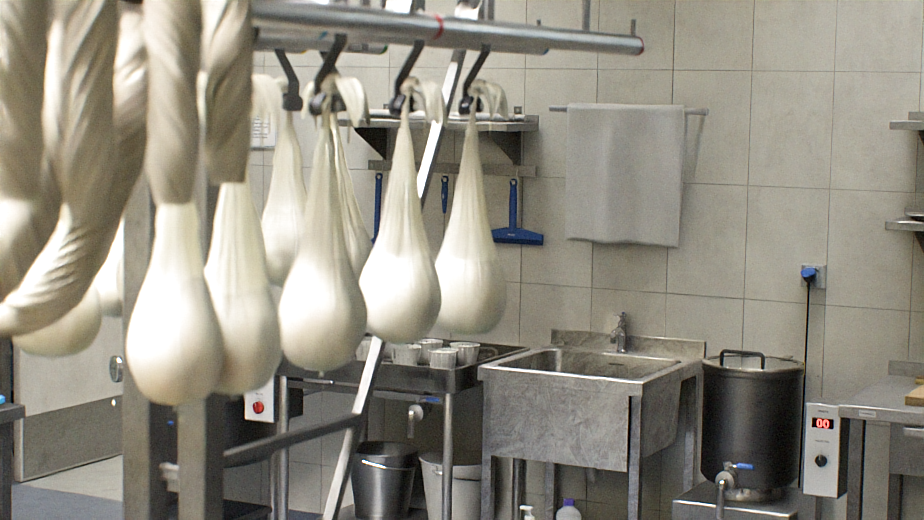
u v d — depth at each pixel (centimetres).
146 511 292.1
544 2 622.1
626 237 606.4
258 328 265.5
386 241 315.4
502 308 342.8
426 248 317.3
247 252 267.5
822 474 538.2
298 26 240.2
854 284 577.4
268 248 352.1
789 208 585.8
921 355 568.9
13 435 778.4
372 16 256.4
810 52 578.2
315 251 290.3
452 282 337.8
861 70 570.7
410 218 315.5
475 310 337.3
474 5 381.1
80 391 812.0
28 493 760.1
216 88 214.7
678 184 593.9
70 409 806.1
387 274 313.2
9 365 774.1
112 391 833.6
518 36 302.5
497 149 635.6
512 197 626.7
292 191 353.0
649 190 597.4
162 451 294.3
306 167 675.1
